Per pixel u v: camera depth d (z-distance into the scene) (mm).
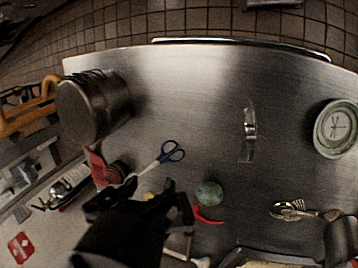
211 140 290
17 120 825
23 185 2134
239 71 219
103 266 73
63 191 754
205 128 284
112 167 403
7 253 435
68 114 276
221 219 374
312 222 264
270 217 308
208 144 296
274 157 251
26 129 1555
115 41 1255
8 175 1833
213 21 902
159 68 269
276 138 236
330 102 159
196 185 355
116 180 400
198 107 272
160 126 323
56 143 2701
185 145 318
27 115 895
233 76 226
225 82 235
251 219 333
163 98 292
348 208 209
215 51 220
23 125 867
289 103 205
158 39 347
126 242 102
